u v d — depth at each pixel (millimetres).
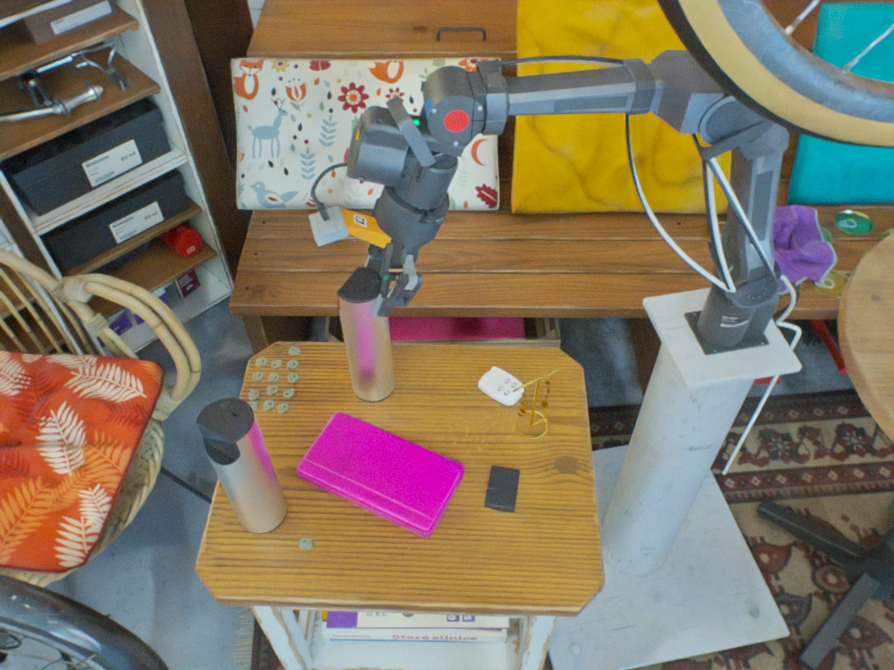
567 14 1508
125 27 1502
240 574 907
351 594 889
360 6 1770
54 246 1680
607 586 1565
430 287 1549
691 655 1484
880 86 479
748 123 760
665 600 1545
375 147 752
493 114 726
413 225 814
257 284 1563
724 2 391
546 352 1116
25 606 956
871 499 1695
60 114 1557
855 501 1693
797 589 1568
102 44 1731
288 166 1636
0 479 1237
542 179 1605
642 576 1577
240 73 1642
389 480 955
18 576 1264
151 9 1504
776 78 441
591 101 741
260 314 1547
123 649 1034
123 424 1312
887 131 499
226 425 793
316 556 920
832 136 488
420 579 899
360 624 1188
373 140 747
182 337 1367
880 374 1000
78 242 1720
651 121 1551
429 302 1523
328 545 928
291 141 1624
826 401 1864
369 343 962
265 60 1643
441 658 1236
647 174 1595
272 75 1622
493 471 976
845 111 476
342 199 1662
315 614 1286
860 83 468
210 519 954
